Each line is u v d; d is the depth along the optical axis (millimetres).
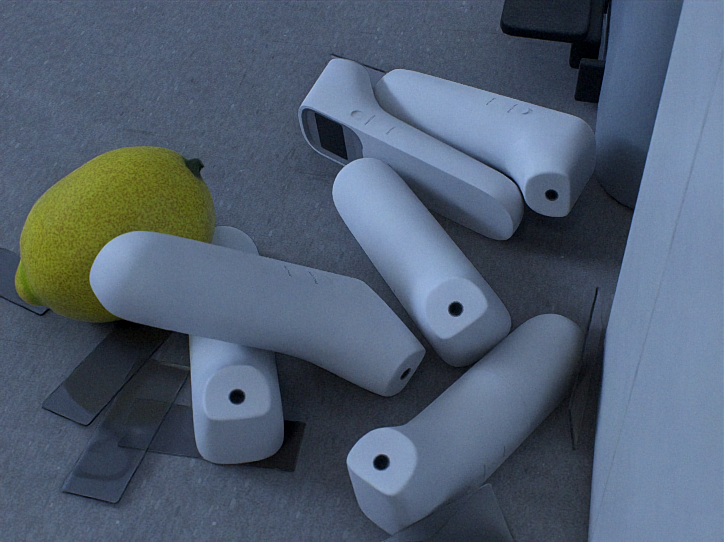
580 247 571
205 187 510
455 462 442
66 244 482
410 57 694
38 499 458
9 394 497
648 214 393
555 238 576
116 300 426
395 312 536
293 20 723
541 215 588
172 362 512
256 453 465
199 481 465
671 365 286
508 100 582
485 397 466
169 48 698
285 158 620
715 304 236
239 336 458
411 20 725
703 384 236
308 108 596
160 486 463
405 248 523
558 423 489
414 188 586
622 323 427
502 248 570
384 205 544
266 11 730
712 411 222
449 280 478
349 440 481
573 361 495
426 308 477
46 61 686
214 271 442
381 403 496
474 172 555
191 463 472
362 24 720
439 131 596
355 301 484
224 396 441
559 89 671
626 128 565
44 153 621
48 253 486
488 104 582
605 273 557
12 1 736
